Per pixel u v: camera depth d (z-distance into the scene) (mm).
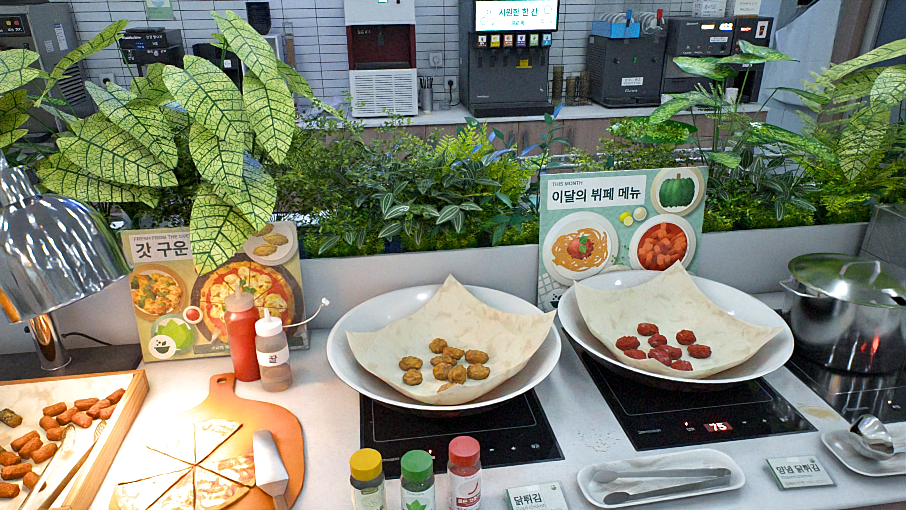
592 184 1438
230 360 1361
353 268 1428
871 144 1523
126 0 3833
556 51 4343
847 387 1247
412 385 1236
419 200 1439
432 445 1102
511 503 963
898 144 1635
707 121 4043
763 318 1321
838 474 1027
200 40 3986
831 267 1351
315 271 1417
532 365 1229
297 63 4130
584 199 1447
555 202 1439
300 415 1183
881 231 1509
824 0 4851
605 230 1480
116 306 1383
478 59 3814
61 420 1136
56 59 3582
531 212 1532
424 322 1395
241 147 1221
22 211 895
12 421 1133
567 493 994
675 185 1469
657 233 1502
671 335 1402
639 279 1501
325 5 4007
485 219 1498
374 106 3810
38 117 3544
